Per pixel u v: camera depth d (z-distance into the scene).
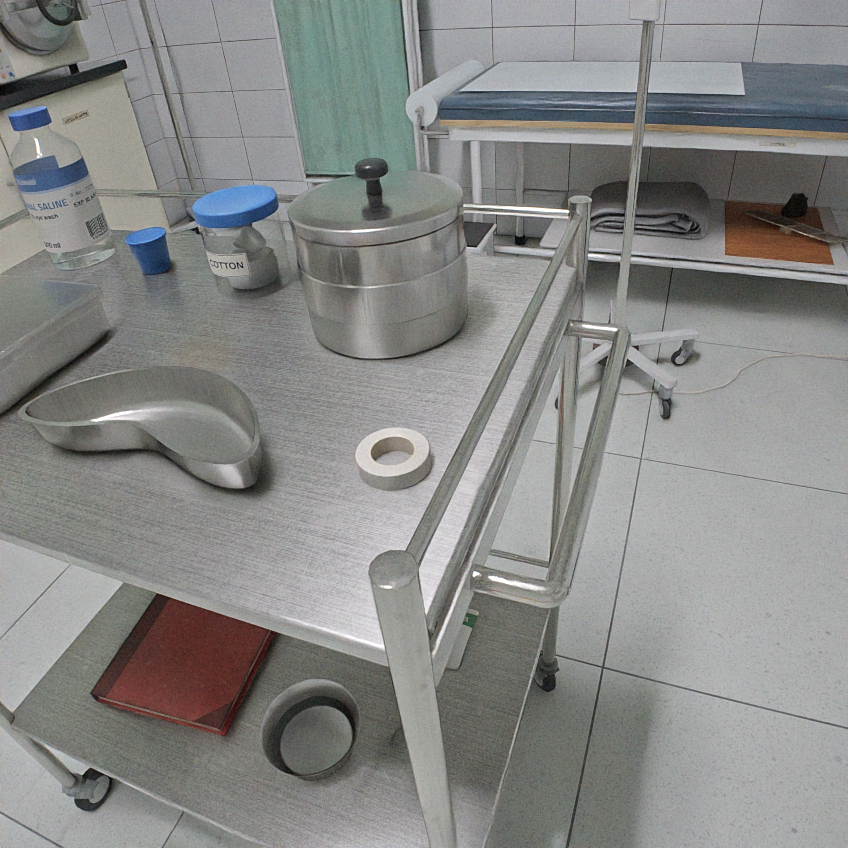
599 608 1.268
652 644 1.195
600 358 1.774
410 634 0.287
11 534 0.401
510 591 0.368
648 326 2.084
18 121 0.640
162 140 3.039
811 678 1.110
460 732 0.797
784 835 0.919
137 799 1.039
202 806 0.746
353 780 0.760
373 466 0.404
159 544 0.382
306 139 2.509
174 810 1.022
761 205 2.194
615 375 0.520
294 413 0.476
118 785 1.059
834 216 2.244
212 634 0.913
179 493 0.417
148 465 0.442
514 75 2.022
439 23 2.324
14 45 1.722
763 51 2.022
